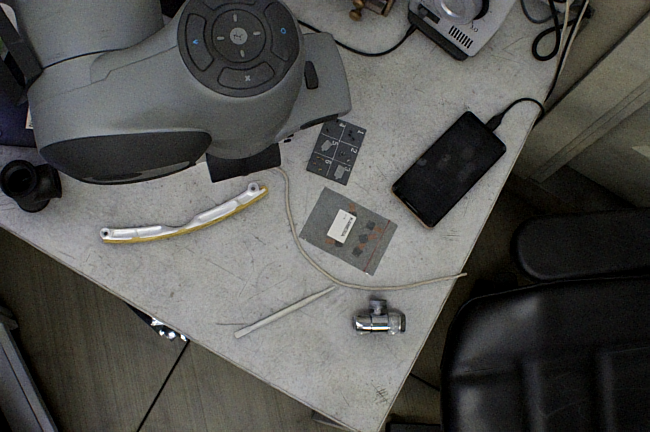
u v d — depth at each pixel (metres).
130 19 0.508
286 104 0.521
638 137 1.460
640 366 1.268
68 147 0.500
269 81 0.480
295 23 0.496
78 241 0.988
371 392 0.981
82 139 0.496
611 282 1.245
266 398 1.703
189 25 0.469
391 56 1.068
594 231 1.118
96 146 0.499
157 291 0.984
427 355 1.748
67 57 0.494
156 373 1.695
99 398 1.675
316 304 0.997
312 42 0.632
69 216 0.993
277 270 1.001
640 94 1.225
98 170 0.510
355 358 0.988
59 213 0.992
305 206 1.019
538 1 1.103
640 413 1.263
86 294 1.715
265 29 0.481
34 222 0.988
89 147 0.499
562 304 1.238
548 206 1.785
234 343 0.979
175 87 0.478
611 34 1.136
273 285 0.997
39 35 0.501
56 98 0.496
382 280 1.009
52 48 0.497
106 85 0.489
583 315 1.243
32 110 0.515
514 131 1.062
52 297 1.707
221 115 0.496
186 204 1.008
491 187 1.044
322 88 0.629
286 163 1.028
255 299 0.992
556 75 1.026
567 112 1.371
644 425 1.258
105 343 1.698
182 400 1.688
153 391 1.687
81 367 1.684
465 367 1.250
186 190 1.011
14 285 1.705
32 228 0.986
